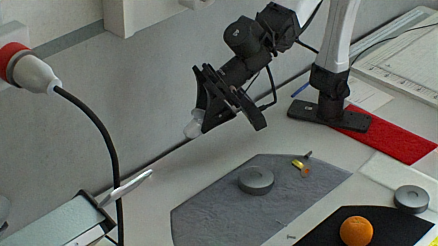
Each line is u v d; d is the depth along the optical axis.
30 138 1.457
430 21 2.308
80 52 1.466
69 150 1.550
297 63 2.061
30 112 1.431
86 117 1.549
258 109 1.596
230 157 1.749
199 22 1.693
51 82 1.215
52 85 1.216
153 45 1.612
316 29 2.065
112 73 1.554
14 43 1.278
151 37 1.598
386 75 2.033
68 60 1.451
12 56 1.254
